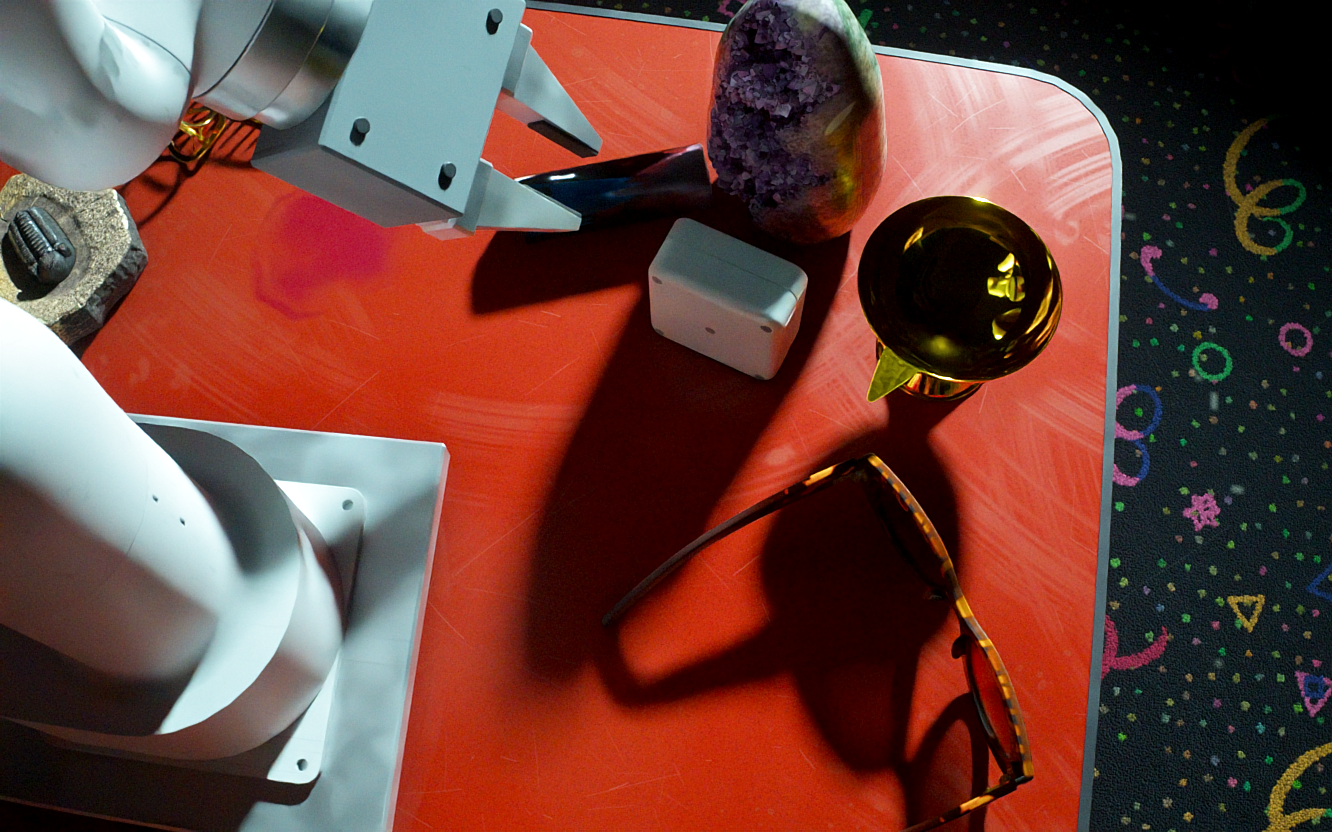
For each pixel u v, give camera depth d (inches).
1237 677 50.59
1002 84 26.60
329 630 20.83
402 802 21.27
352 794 20.73
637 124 26.26
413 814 21.19
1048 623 22.33
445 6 18.45
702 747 21.60
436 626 22.41
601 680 22.04
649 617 22.45
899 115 26.30
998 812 21.12
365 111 17.60
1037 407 23.86
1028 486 23.28
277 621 18.85
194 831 20.49
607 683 22.02
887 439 23.65
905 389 23.93
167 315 24.74
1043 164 25.85
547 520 23.13
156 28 15.08
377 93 17.72
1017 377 24.09
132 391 24.13
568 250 25.17
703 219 25.41
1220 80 61.63
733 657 22.18
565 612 22.50
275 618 18.87
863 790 21.30
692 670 22.10
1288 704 50.11
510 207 20.33
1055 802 21.16
